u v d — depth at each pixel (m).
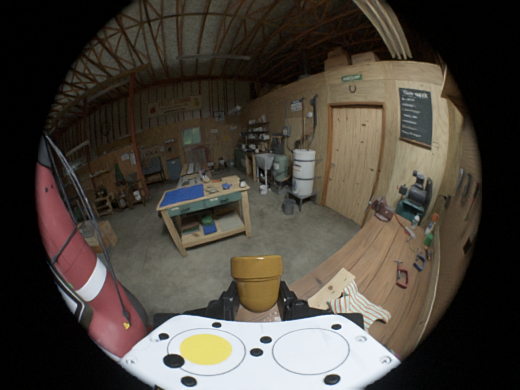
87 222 0.999
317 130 2.376
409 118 0.797
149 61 2.167
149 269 1.302
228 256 1.706
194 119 4.981
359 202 1.956
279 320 0.361
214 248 1.840
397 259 0.450
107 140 3.170
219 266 1.541
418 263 0.335
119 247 1.503
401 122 0.928
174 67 3.141
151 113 3.954
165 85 3.773
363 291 0.384
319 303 0.377
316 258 1.562
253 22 2.027
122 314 0.082
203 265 1.536
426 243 0.397
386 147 1.262
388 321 0.182
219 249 1.825
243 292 0.091
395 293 0.283
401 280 0.323
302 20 1.883
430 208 0.720
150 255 1.544
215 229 1.799
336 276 0.478
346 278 0.435
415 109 0.663
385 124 1.167
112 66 1.257
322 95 1.974
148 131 4.175
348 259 0.584
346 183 2.158
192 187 1.819
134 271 1.181
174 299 1.002
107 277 0.103
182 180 2.487
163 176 5.147
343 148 2.049
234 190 1.648
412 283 0.262
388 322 0.178
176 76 3.670
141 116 3.818
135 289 0.930
